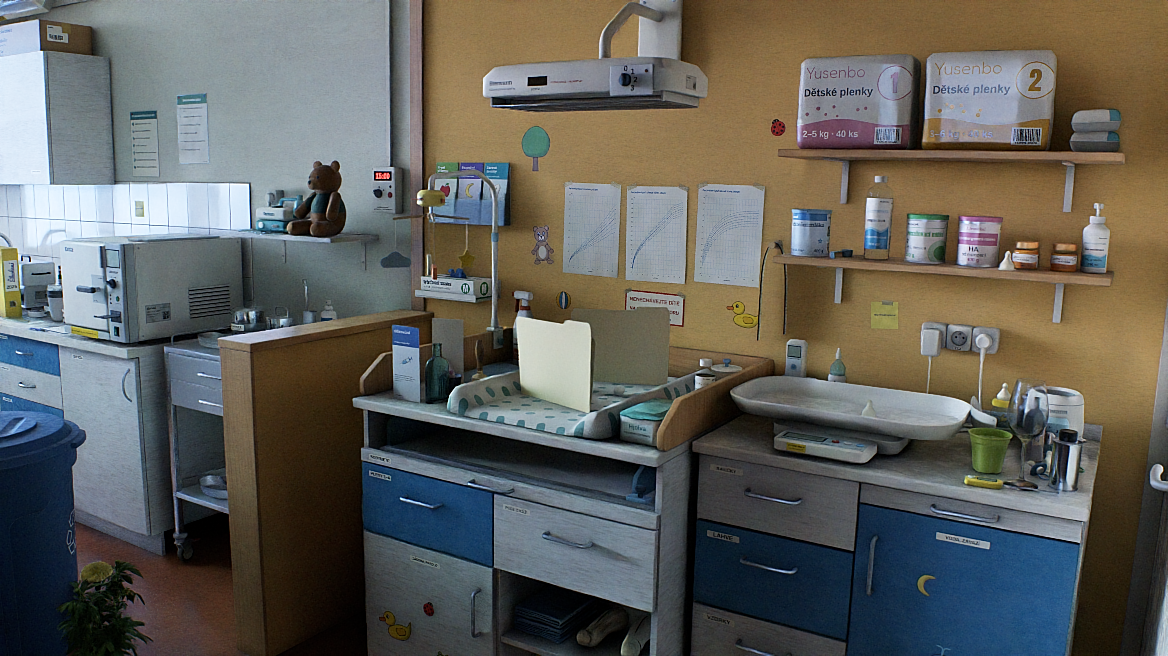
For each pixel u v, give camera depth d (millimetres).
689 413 2212
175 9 3946
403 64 3305
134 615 3127
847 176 2520
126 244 3400
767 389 2474
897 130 2287
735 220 2716
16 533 2606
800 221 2433
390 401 2549
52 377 3793
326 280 3656
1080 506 1787
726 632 2256
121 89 4226
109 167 4296
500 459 2562
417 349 2518
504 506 2368
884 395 2359
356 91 3442
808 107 2399
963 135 2202
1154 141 2129
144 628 3038
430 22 3216
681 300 2843
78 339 3604
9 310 4130
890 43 2420
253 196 3823
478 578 2448
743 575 2212
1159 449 2196
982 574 1915
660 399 2336
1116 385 2241
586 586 2264
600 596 2246
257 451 2746
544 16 2969
